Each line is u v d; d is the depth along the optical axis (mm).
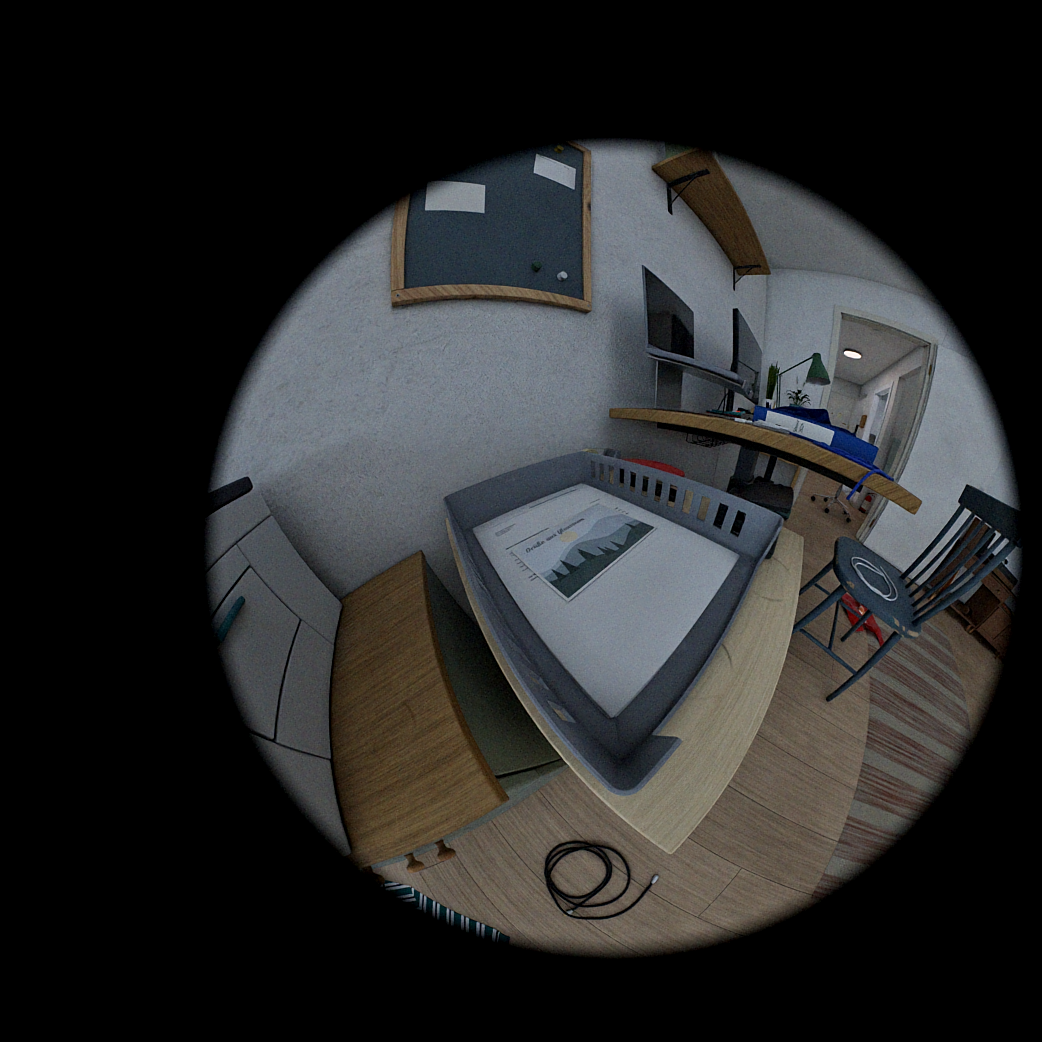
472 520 269
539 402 362
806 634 508
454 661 204
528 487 317
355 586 219
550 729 98
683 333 408
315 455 104
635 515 280
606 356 398
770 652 130
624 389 492
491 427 322
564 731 56
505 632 111
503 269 140
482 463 345
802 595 846
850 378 1824
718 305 523
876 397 1285
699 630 149
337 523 168
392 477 226
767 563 212
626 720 101
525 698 112
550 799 315
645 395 556
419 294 91
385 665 134
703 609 160
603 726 98
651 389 559
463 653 254
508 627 142
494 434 333
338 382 87
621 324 363
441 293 112
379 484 212
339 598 193
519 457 397
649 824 52
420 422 224
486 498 273
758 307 758
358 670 116
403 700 113
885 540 963
